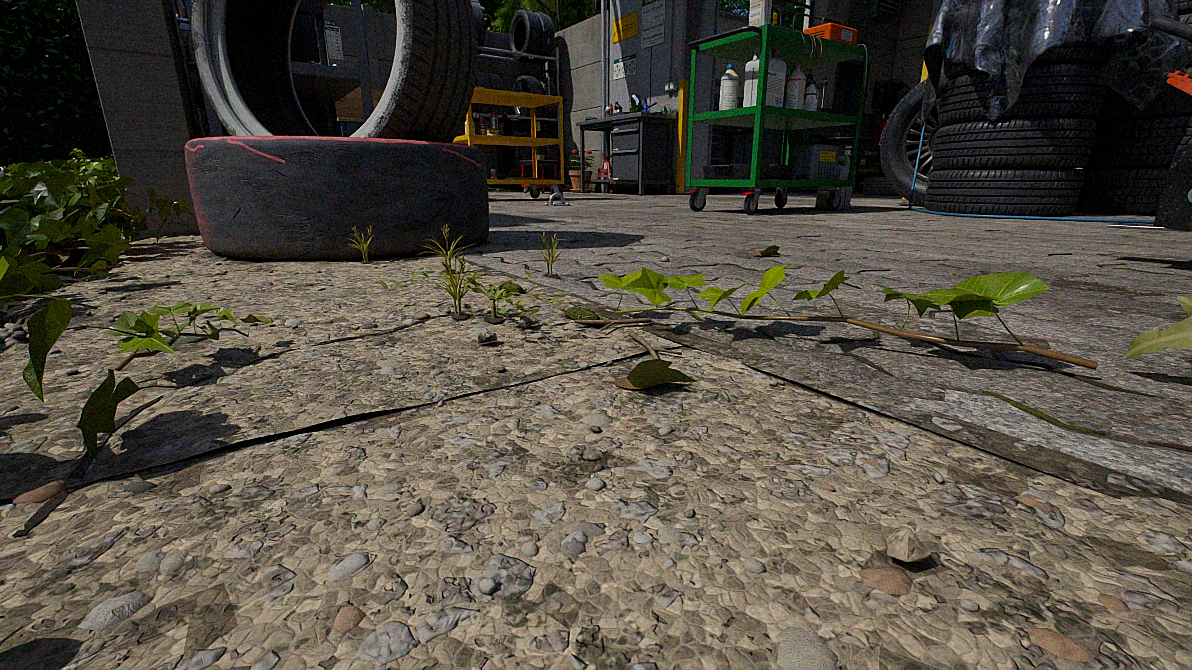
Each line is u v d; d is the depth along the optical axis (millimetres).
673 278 584
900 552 227
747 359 491
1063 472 304
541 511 268
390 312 661
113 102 1431
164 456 321
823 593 215
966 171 2539
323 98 2146
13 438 338
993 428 354
